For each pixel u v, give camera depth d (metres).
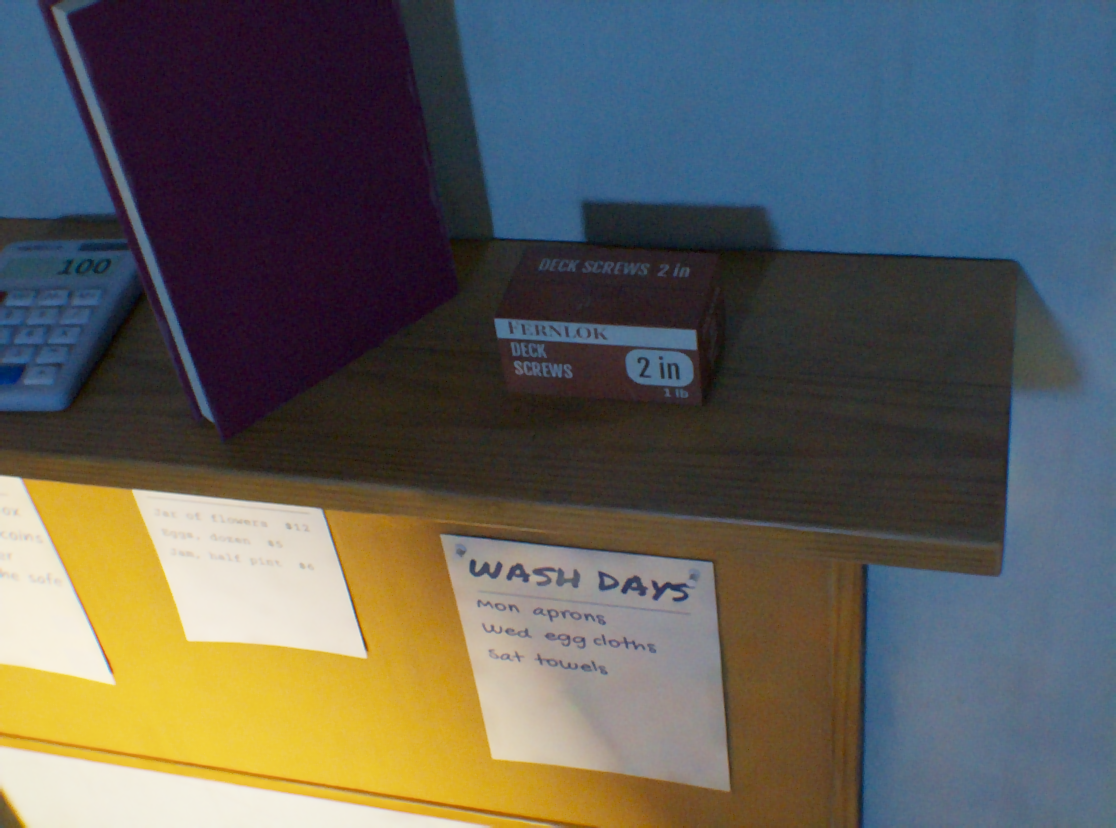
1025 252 0.784
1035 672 0.996
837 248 0.814
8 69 0.886
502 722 1.165
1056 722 1.024
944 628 0.991
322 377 0.777
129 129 0.637
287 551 1.097
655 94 0.780
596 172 0.823
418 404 0.753
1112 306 0.792
